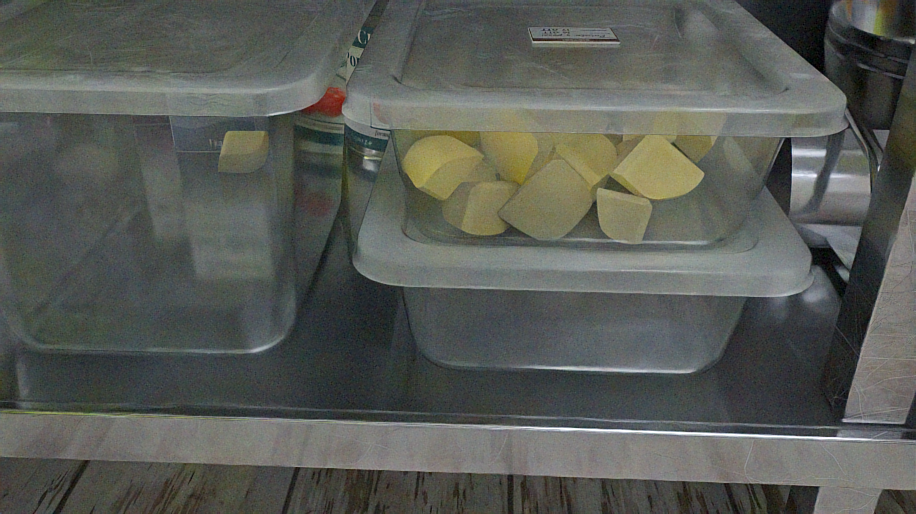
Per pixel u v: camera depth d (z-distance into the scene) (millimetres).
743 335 592
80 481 723
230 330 593
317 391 533
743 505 704
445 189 505
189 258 684
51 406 518
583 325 602
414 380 544
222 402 523
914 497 714
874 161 618
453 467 521
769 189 731
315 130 947
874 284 469
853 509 543
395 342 581
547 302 629
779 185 705
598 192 500
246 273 663
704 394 533
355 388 536
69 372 549
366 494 711
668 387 539
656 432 502
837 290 648
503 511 695
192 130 876
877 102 828
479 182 498
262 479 726
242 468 738
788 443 500
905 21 993
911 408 523
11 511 692
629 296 637
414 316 611
